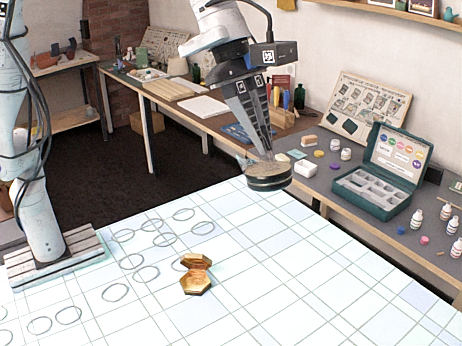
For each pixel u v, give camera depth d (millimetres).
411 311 717
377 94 1661
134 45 3599
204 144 3237
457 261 997
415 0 1287
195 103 2193
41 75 2933
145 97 2618
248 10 2305
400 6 1322
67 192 2812
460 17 1196
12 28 509
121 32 3452
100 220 2494
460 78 1311
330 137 1784
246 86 561
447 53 1321
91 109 3507
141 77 2818
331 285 813
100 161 3244
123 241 962
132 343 687
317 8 1838
